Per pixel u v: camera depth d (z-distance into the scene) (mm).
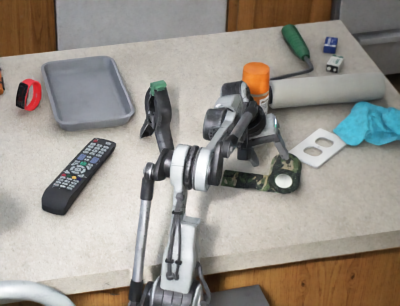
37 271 1779
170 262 1533
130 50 2387
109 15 3674
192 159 1509
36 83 2185
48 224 1881
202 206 1916
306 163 2016
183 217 1558
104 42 3728
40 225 1879
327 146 2064
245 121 1608
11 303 1893
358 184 1962
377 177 1979
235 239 1839
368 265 2011
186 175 1508
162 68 2319
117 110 2176
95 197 1943
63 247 1829
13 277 1768
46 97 2229
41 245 1834
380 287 2049
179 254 1533
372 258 2003
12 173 2009
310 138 2079
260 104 2012
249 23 3773
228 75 2290
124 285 1800
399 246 1874
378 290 2052
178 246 1533
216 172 1503
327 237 1839
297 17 3781
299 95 2146
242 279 1969
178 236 1533
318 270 1993
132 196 1944
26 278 1765
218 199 1932
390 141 2042
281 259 1836
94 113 2168
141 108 2188
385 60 3932
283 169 1913
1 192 1961
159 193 1950
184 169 1512
